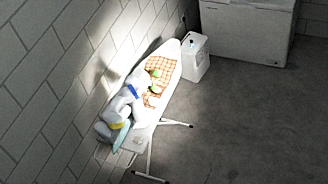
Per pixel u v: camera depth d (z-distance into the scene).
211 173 3.345
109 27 2.691
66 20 2.224
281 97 3.741
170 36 3.822
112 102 2.314
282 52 3.748
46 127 2.269
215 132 3.602
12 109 1.971
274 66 4.002
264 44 3.757
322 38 4.148
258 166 3.320
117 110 2.316
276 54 3.801
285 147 3.395
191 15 4.279
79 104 2.548
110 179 3.245
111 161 3.188
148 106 2.806
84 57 2.481
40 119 2.200
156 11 3.375
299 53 4.062
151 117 2.741
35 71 2.071
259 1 3.403
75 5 2.273
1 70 1.844
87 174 2.855
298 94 3.733
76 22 2.318
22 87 2.004
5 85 1.891
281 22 3.461
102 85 2.776
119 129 2.318
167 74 2.976
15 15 1.850
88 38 2.479
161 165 3.468
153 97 2.751
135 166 3.502
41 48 2.076
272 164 3.312
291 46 4.142
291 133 3.474
